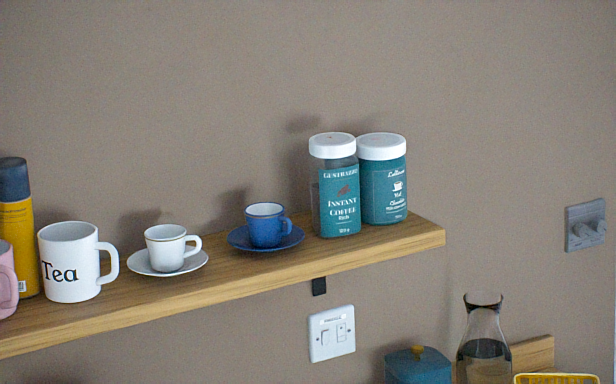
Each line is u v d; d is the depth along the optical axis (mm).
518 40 2843
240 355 2737
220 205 2641
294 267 2499
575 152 2972
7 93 2416
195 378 2705
